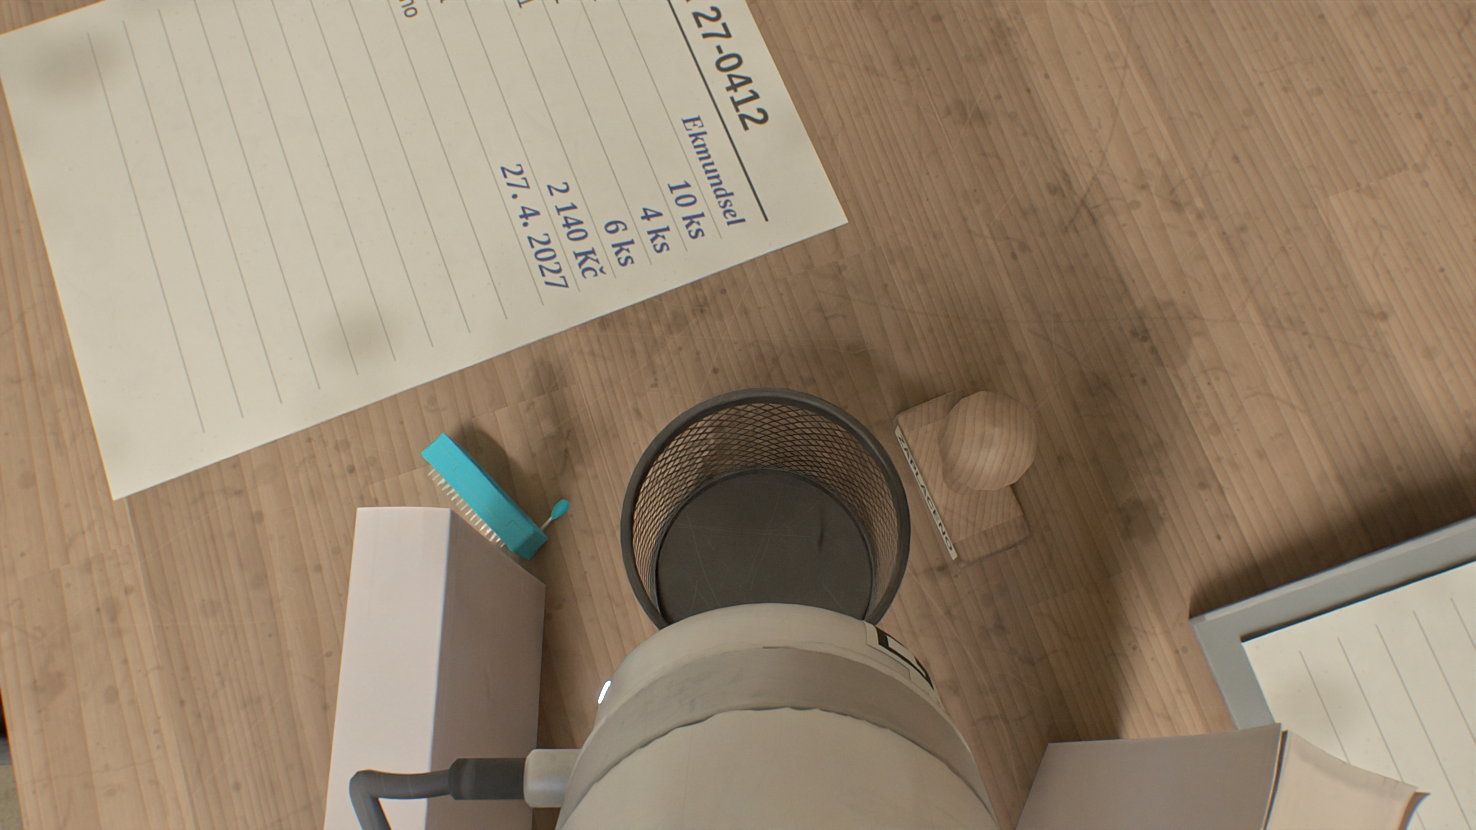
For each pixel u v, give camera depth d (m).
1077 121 0.457
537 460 0.419
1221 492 0.417
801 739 0.160
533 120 0.455
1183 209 0.447
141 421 0.421
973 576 0.409
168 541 0.410
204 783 0.388
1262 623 0.402
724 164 0.450
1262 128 0.457
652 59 0.462
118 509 0.413
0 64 0.460
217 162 0.449
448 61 0.461
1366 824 0.207
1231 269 0.441
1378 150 0.454
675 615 0.401
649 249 0.440
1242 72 0.463
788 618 0.232
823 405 0.322
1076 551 0.411
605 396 0.426
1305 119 0.458
